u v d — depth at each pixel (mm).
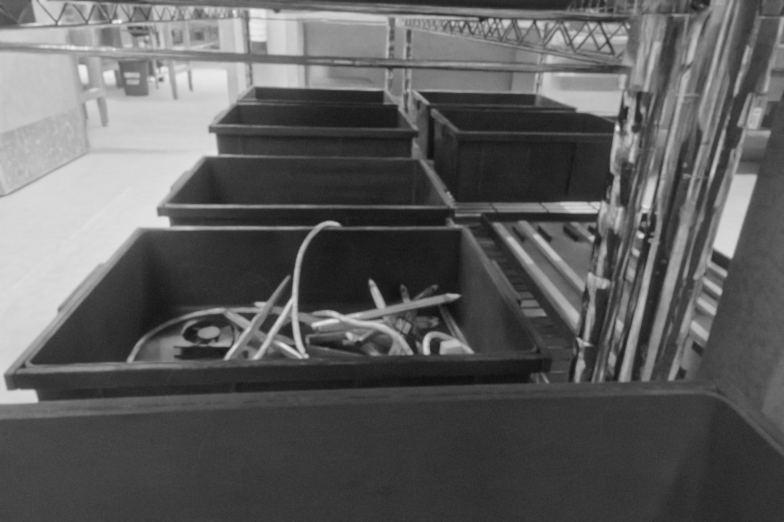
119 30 5953
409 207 791
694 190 289
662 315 318
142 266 662
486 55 3511
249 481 238
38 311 1702
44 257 2059
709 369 346
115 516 237
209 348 615
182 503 238
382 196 1082
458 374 447
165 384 422
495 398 236
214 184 1039
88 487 230
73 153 3296
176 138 3997
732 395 244
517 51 3332
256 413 226
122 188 2862
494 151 1143
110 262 583
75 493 230
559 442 248
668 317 319
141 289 656
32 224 2354
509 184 1176
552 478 255
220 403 226
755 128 3445
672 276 308
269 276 713
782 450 214
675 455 258
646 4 313
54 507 232
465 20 340
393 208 787
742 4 256
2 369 1432
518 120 1412
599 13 313
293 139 1107
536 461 251
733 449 237
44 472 225
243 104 1345
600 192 1205
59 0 292
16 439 218
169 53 298
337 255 712
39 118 2940
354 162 1053
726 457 241
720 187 351
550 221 1083
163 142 3862
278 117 1364
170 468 231
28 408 219
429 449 242
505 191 1182
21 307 1721
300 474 239
